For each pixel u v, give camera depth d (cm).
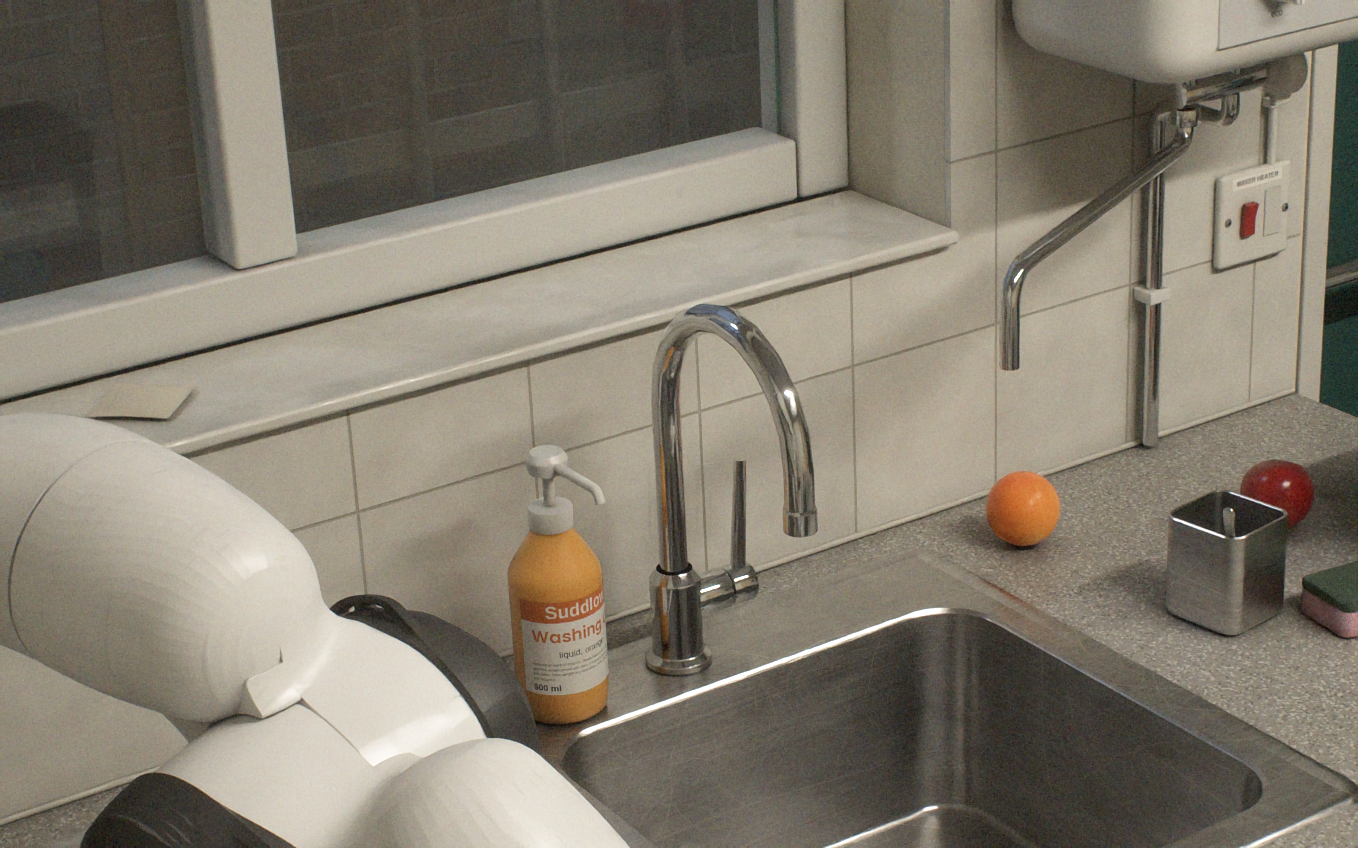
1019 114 219.3
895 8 217.9
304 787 109.6
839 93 225.7
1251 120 234.7
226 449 187.6
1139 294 232.3
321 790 109.7
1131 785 197.8
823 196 227.7
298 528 192.9
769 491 216.8
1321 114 240.0
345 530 195.2
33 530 113.7
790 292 211.6
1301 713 192.8
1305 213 243.3
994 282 223.5
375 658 115.5
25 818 187.2
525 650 193.6
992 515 218.6
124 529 111.9
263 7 193.8
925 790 214.8
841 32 223.8
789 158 224.9
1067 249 227.1
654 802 199.9
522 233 212.3
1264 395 246.8
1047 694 204.3
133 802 108.9
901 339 219.7
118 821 108.4
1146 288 232.1
